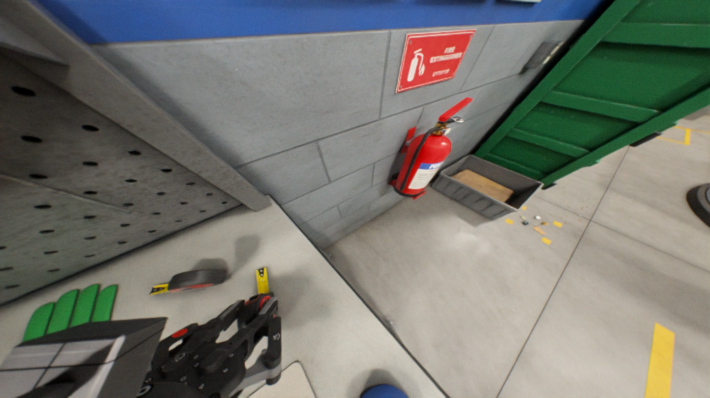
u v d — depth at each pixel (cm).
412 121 56.3
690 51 68.0
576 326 87.2
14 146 14.4
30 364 6.9
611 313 91.1
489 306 93.0
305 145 37.2
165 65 17.9
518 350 80.9
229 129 26.0
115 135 17.3
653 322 88.5
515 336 84.4
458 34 38.5
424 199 145.9
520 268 106.9
